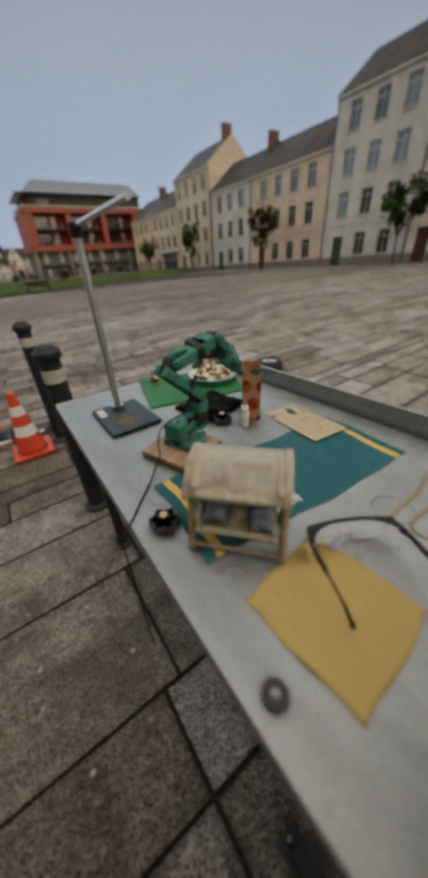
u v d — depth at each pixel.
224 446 0.480
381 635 0.370
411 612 0.391
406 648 0.356
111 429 0.875
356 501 0.572
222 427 0.864
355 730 0.299
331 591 0.422
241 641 0.375
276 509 0.439
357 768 0.277
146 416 0.935
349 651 0.357
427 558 0.412
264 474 0.431
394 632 0.372
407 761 0.278
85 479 1.592
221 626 0.392
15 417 2.120
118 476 0.693
